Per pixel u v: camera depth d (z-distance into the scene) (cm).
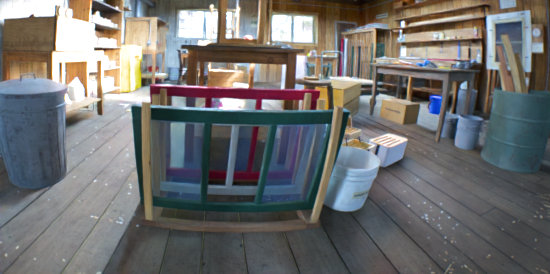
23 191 89.3
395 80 418.6
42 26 159.3
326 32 609.1
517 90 67.0
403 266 41.2
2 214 68.0
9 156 90.2
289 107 141.1
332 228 73.6
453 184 76.3
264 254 64.7
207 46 140.4
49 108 101.7
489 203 48.0
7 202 77.1
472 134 107.3
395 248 51.3
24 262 47.5
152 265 59.5
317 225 75.7
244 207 87.8
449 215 55.5
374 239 60.2
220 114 80.4
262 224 79.5
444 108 137.0
